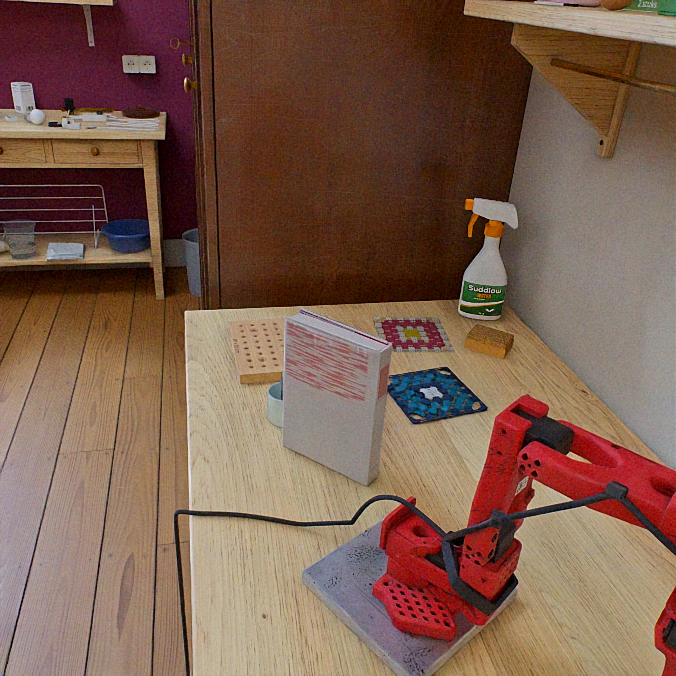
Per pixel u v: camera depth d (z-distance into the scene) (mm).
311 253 1292
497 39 1169
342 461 826
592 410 998
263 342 1095
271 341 1099
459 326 1221
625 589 699
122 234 3036
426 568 621
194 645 614
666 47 873
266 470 836
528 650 628
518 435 493
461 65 1178
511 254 1326
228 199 1207
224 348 1102
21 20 2692
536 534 763
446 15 1132
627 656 628
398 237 1314
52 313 2801
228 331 1156
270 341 1104
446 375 1056
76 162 2623
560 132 1130
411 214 1296
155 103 2946
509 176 1300
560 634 645
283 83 1130
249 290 1303
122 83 2880
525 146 1249
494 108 1228
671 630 451
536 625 653
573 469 462
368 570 682
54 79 2818
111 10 2740
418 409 973
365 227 1289
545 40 889
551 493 827
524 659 619
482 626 641
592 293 1063
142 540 1716
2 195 2999
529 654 624
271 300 1323
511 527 570
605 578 711
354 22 1107
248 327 1139
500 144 1264
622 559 736
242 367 1022
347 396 778
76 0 2520
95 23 2750
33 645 1436
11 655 1412
